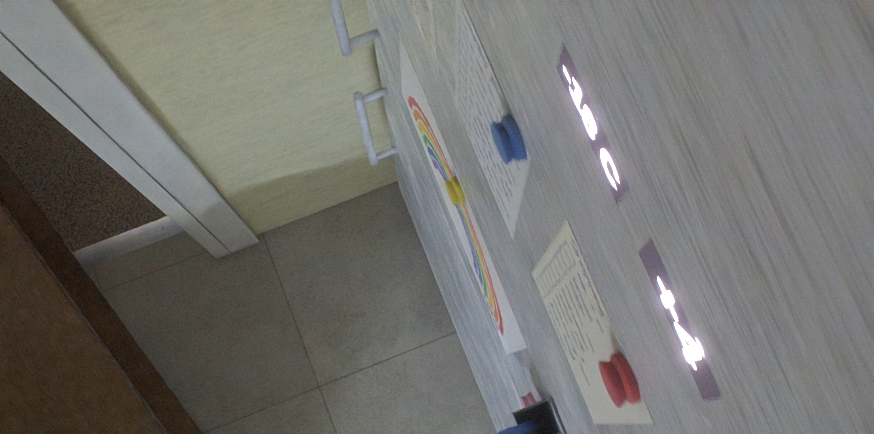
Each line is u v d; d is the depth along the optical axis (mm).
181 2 1054
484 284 1061
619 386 511
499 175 688
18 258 1517
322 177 1796
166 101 1261
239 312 1948
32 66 1026
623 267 449
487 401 1779
